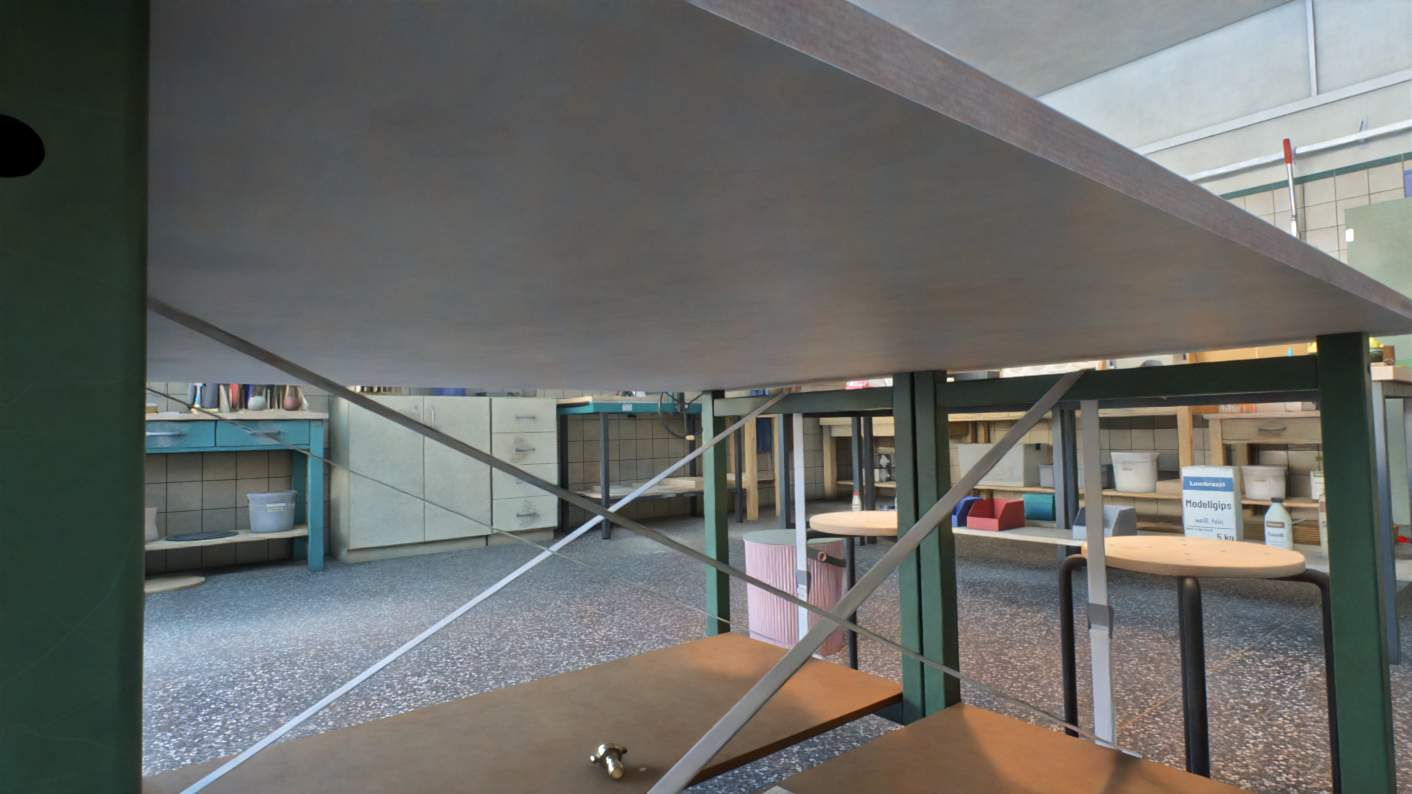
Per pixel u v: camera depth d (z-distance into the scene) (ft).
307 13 0.514
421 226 1.041
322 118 0.683
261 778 3.218
